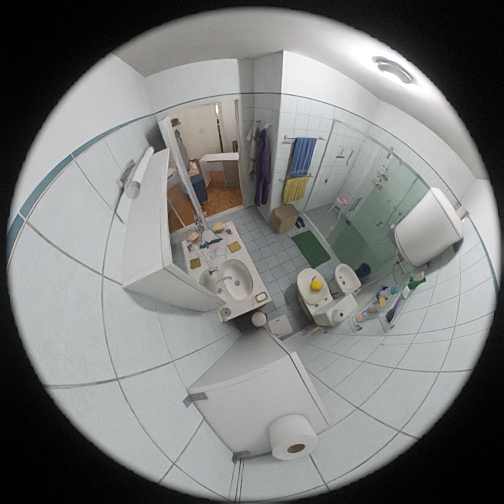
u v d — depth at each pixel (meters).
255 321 1.588
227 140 2.856
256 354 0.419
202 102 0.865
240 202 2.867
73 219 0.103
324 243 2.403
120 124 0.220
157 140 0.805
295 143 1.234
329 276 2.117
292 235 2.477
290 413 0.201
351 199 2.387
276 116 0.961
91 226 0.157
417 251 0.535
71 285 0.084
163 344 0.275
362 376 0.303
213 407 0.212
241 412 0.208
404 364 0.182
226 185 3.077
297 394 0.231
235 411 0.209
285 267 2.203
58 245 0.066
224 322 1.150
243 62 0.503
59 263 0.065
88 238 0.145
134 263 0.248
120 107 0.173
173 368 0.250
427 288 0.375
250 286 1.379
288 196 1.992
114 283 0.200
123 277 0.232
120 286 0.217
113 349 0.121
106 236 0.206
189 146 3.455
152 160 0.515
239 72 0.629
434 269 0.405
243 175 2.085
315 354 0.788
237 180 2.908
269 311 1.902
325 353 0.716
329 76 0.467
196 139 3.346
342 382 0.348
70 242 0.095
